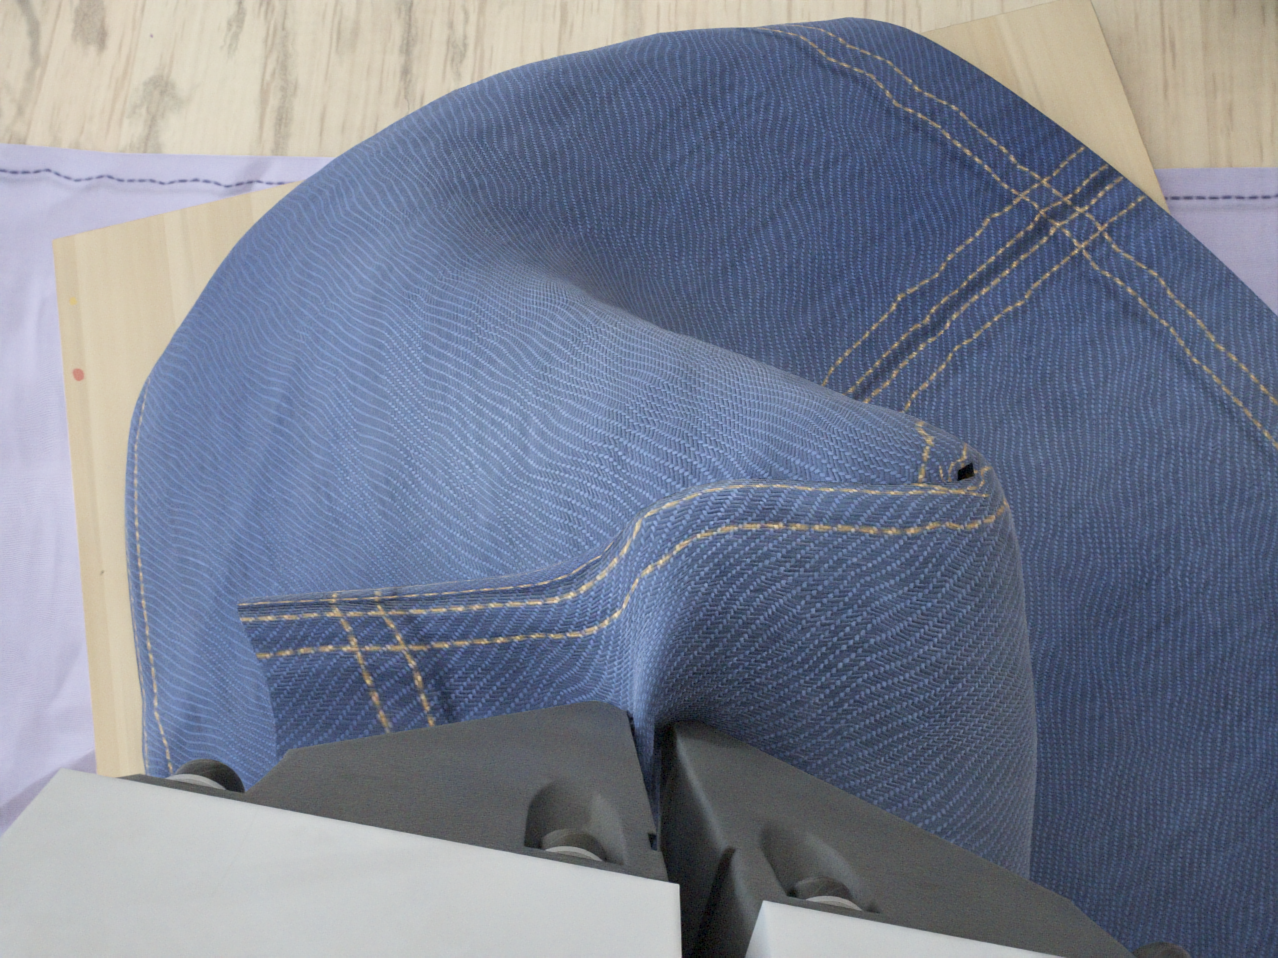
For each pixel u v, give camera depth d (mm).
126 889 63
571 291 186
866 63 238
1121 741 206
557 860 77
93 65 274
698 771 112
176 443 223
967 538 130
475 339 177
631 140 231
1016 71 244
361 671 141
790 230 233
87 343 247
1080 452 220
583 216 227
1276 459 216
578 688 141
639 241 230
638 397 156
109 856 65
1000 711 136
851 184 233
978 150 235
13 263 262
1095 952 82
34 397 253
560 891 70
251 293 217
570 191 227
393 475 181
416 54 267
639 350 165
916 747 133
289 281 210
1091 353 224
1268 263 236
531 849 78
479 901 68
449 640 143
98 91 272
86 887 62
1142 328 225
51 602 241
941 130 235
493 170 222
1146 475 218
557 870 72
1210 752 204
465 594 145
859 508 130
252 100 268
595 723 125
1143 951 85
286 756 88
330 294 201
